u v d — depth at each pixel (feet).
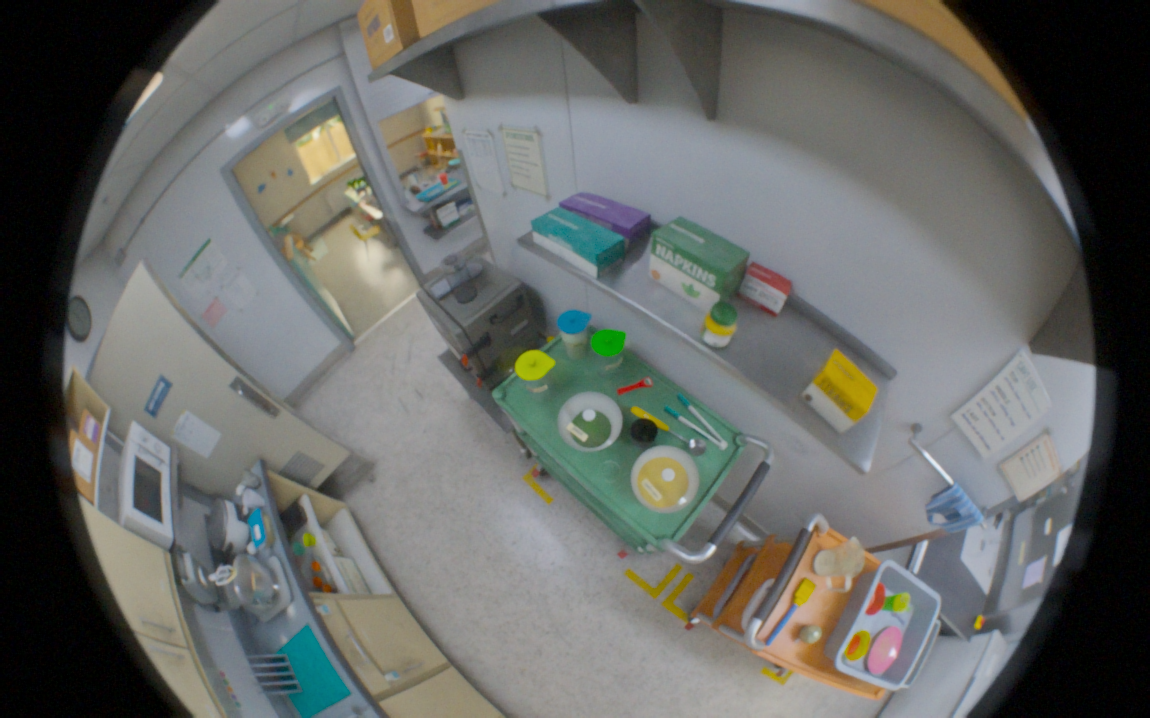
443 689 2.928
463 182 7.268
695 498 2.945
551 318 5.385
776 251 1.824
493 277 4.522
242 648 1.301
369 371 7.898
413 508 5.823
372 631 2.986
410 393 7.384
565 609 4.679
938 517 1.486
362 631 2.804
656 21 0.728
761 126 1.288
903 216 0.956
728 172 1.685
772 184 1.518
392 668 2.590
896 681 0.901
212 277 3.710
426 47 1.215
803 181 1.346
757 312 1.938
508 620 4.585
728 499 4.953
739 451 3.100
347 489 5.991
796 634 1.965
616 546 5.261
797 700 2.803
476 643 4.311
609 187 2.531
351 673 1.865
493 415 5.066
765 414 2.975
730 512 2.518
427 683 2.818
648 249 2.348
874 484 2.153
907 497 1.814
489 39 1.861
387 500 5.919
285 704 1.115
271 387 6.487
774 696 3.035
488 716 2.916
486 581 5.009
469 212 8.441
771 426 3.008
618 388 3.699
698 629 4.219
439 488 6.053
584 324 3.518
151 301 1.177
